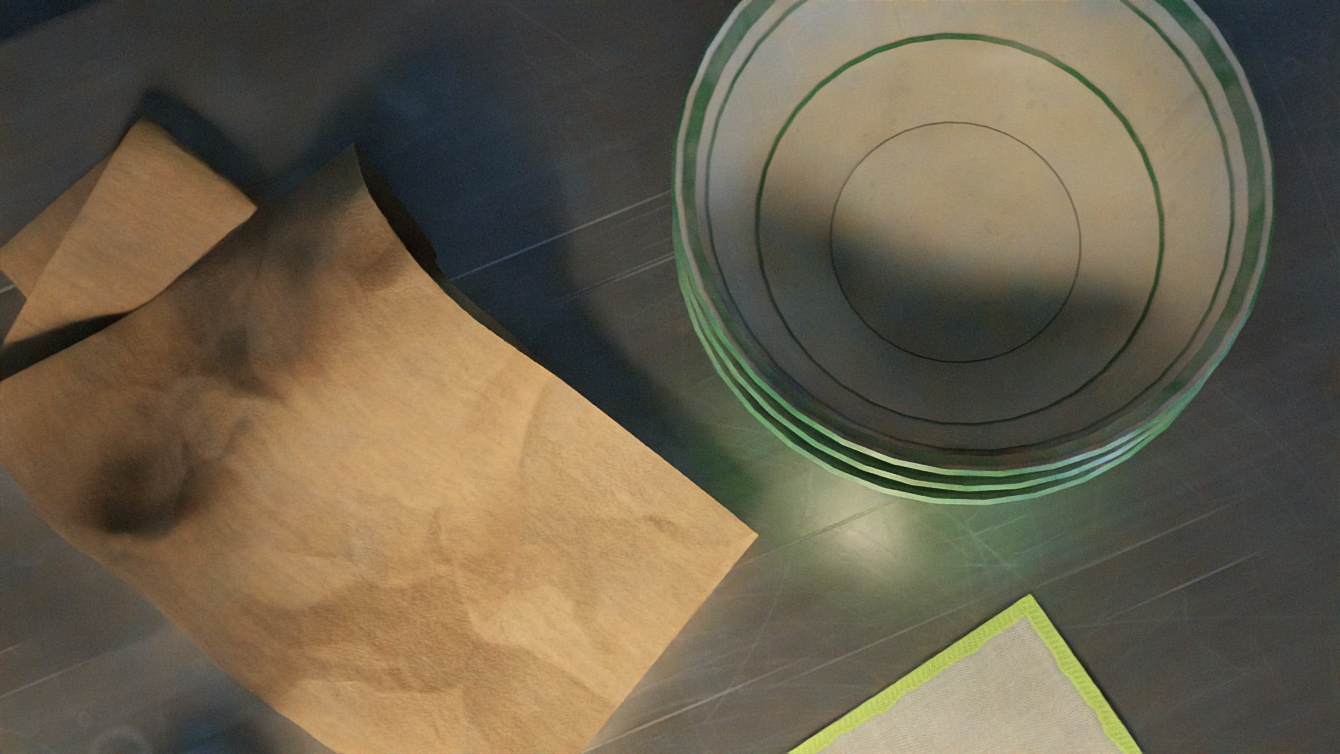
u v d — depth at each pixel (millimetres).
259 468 678
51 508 704
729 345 627
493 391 687
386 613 692
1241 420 716
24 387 702
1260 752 693
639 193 734
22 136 740
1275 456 713
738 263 658
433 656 690
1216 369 719
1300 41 743
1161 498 711
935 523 710
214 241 721
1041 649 699
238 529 680
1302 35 743
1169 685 698
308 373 676
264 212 716
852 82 688
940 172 691
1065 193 689
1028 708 695
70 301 720
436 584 694
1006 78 690
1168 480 712
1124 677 699
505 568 693
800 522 711
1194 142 660
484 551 695
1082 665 700
